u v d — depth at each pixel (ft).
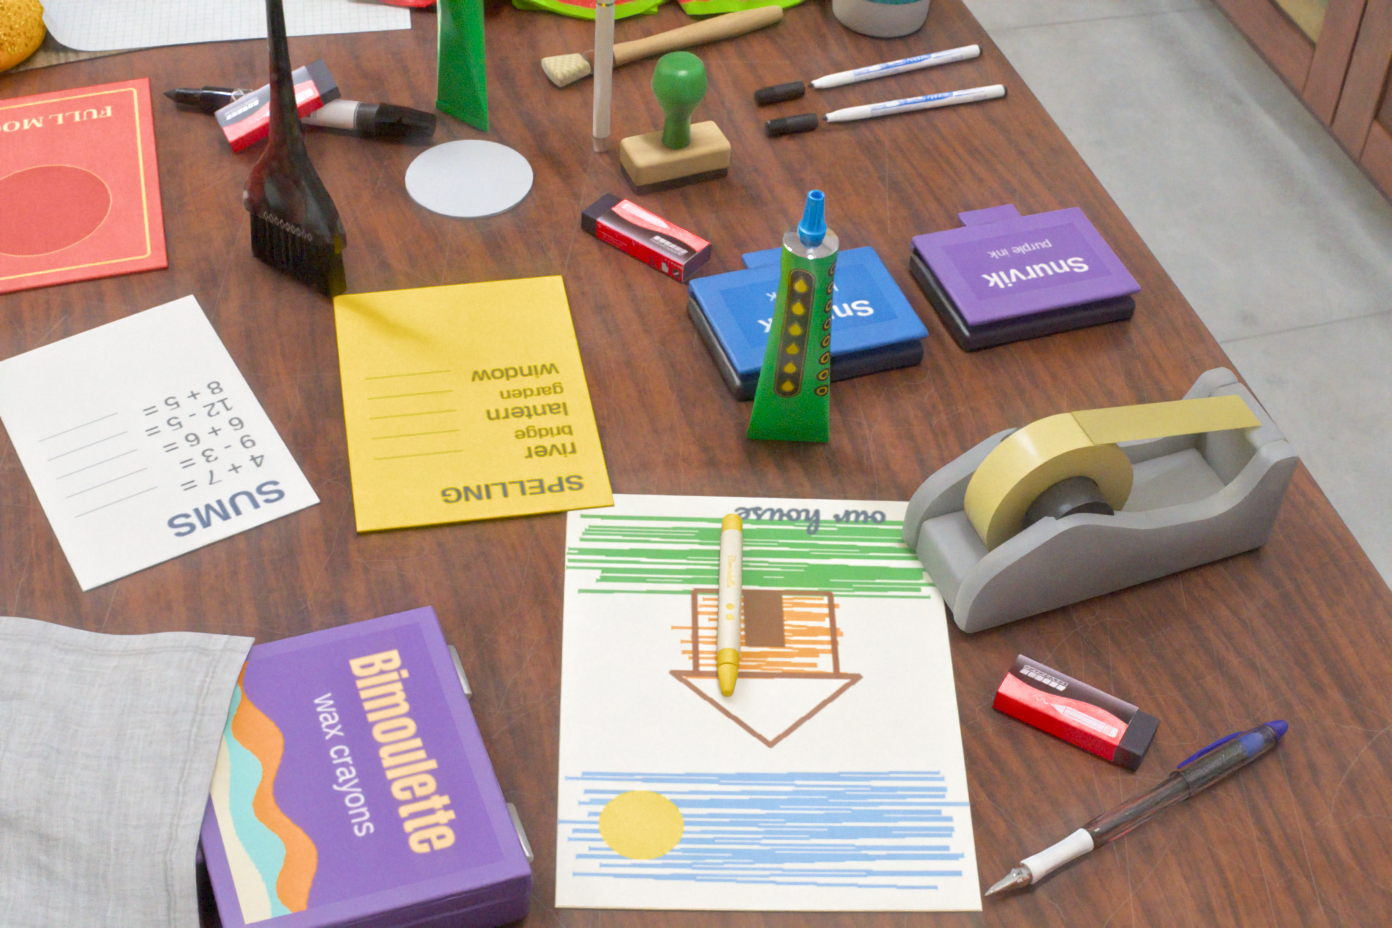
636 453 2.812
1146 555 2.648
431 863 2.206
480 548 2.670
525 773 2.423
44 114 3.274
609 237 3.111
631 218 3.113
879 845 2.378
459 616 2.586
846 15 3.577
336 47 3.461
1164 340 3.058
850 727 2.499
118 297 2.971
